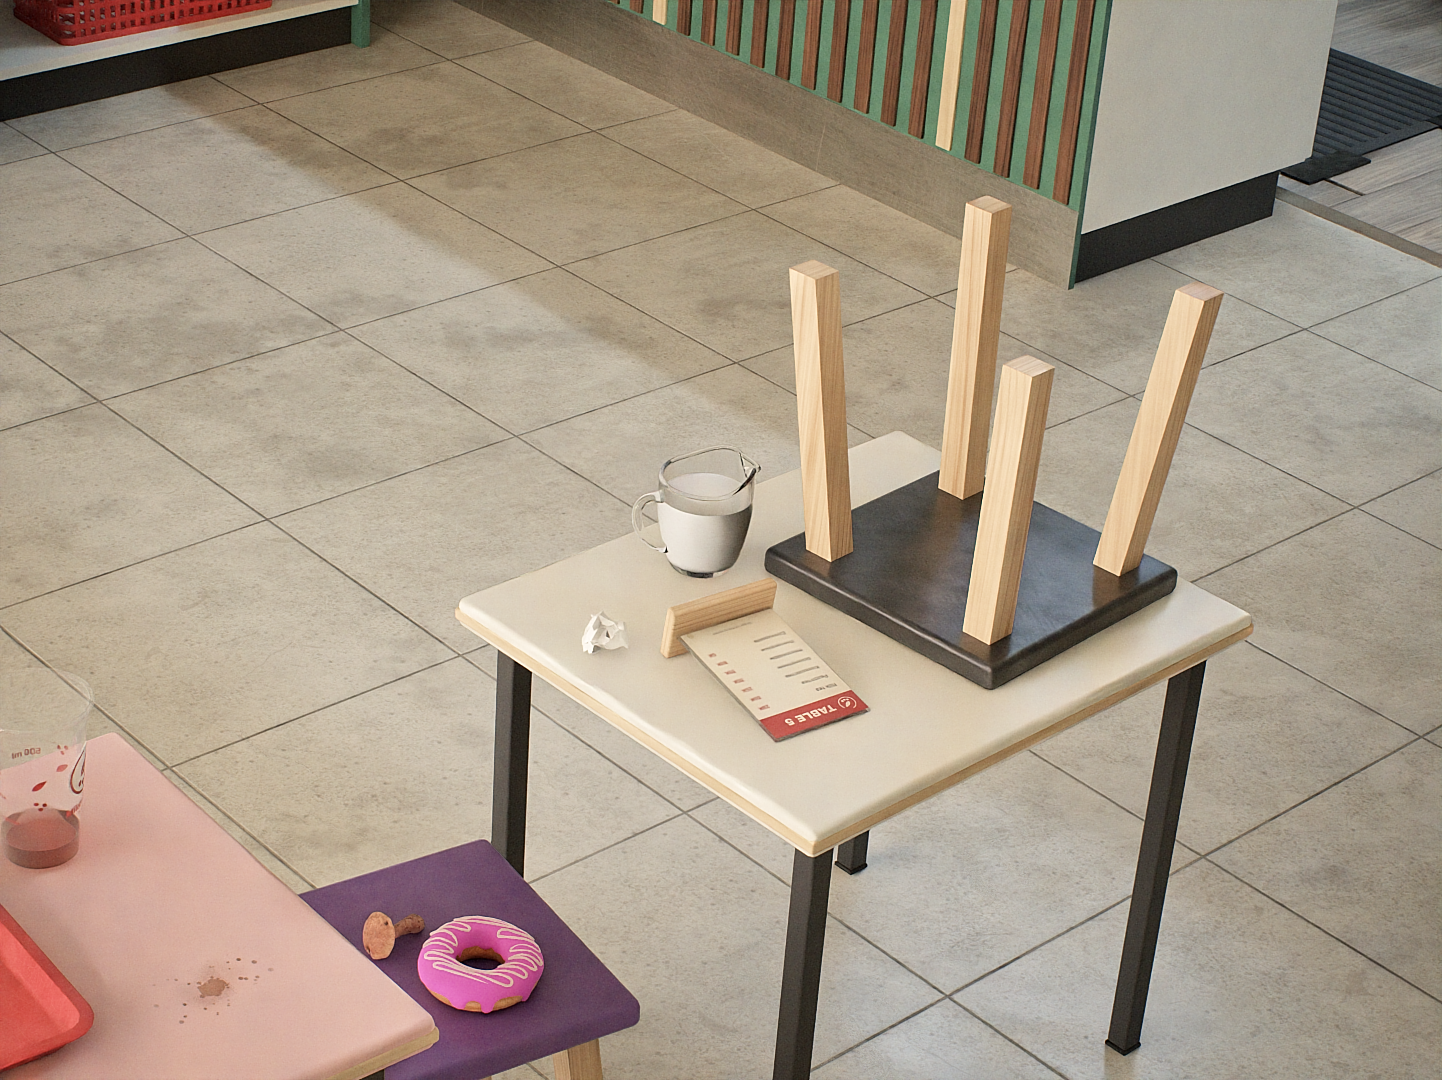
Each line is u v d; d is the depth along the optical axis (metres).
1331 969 2.997
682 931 2.982
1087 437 4.022
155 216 4.469
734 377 4.112
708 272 4.421
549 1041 2.359
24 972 2.049
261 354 4.076
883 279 4.442
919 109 4.570
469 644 3.441
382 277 4.328
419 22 5.310
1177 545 3.768
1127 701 3.427
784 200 4.688
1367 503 3.906
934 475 2.761
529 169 4.731
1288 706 3.441
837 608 2.576
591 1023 2.378
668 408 4.014
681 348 4.183
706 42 4.906
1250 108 4.583
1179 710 2.657
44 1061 1.980
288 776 3.177
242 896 2.158
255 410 3.927
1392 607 3.664
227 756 3.203
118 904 2.139
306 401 3.960
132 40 4.855
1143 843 2.743
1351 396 4.193
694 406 4.024
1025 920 3.037
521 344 4.159
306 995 2.062
